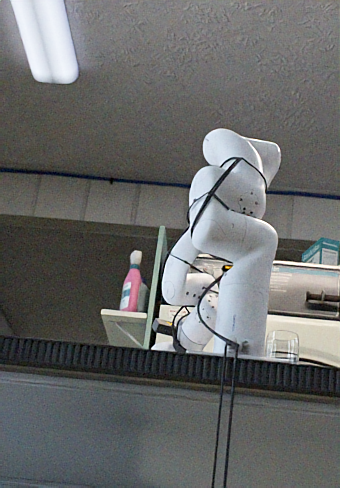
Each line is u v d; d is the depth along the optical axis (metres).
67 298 7.950
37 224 5.708
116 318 3.246
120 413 1.931
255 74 4.616
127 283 3.303
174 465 2.324
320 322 3.170
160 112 5.022
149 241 6.728
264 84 4.682
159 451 2.204
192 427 1.965
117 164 5.587
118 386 1.642
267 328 3.167
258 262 1.794
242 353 1.702
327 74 4.548
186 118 5.046
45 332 8.823
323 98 4.732
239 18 4.246
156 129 5.182
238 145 1.981
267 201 5.575
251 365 1.607
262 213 1.908
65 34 4.411
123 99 4.951
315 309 3.194
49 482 2.723
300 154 5.243
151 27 4.378
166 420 1.938
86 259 7.154
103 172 5.687
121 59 4.632
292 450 2.041
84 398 1.859
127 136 5.285
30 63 4.635
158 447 2.168
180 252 2.154
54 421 2.060
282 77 4.612
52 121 5.233
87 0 4.256
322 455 2.050
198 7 4.210
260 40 4.371
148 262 7.068
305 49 4.393
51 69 4.632
